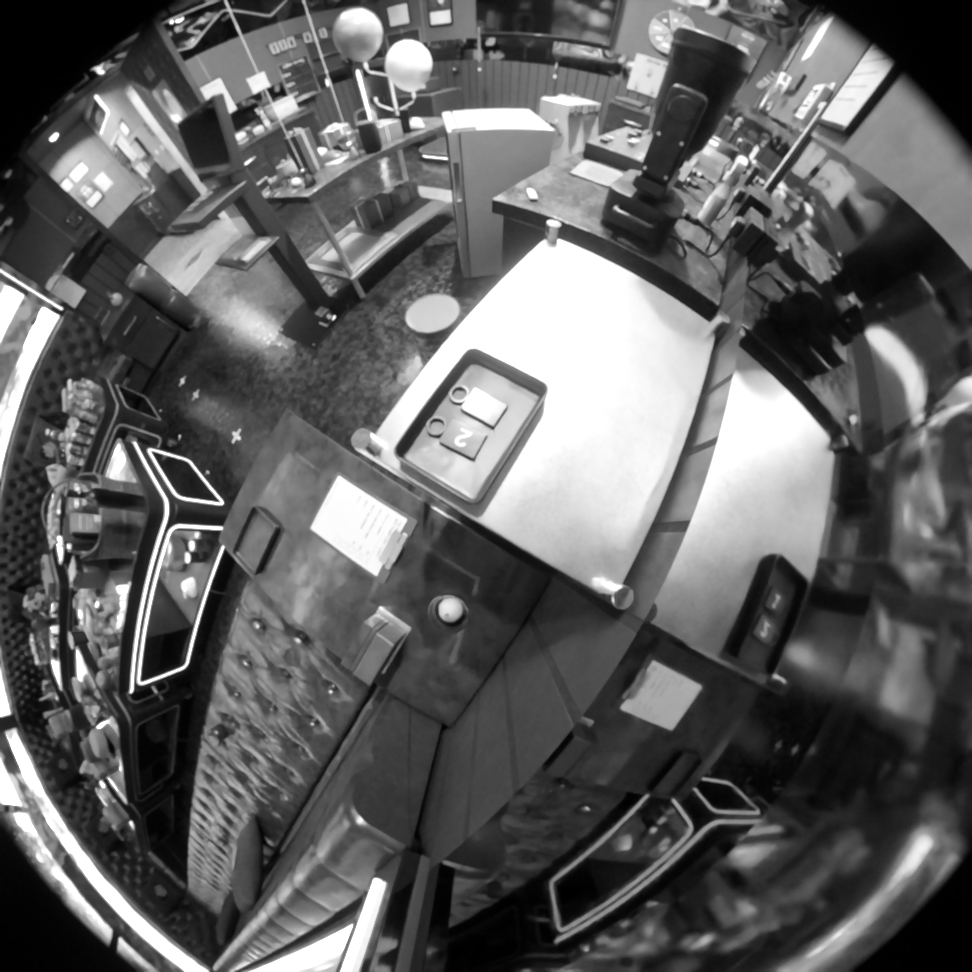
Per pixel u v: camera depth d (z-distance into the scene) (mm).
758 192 280
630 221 327
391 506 580
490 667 538
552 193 398
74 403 490
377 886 140
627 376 308
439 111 1351
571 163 431
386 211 1199
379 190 1597
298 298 1387
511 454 292
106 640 452
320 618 545
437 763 444
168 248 1704
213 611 1103
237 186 411
